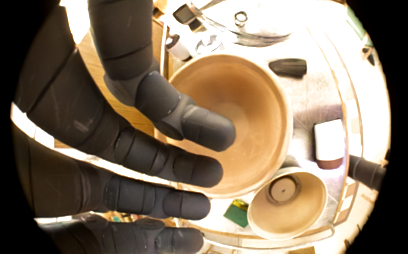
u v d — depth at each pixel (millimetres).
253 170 186
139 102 50
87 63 168
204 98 306
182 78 258
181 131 60
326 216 119
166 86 55
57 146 103
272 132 181
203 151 299
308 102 199
